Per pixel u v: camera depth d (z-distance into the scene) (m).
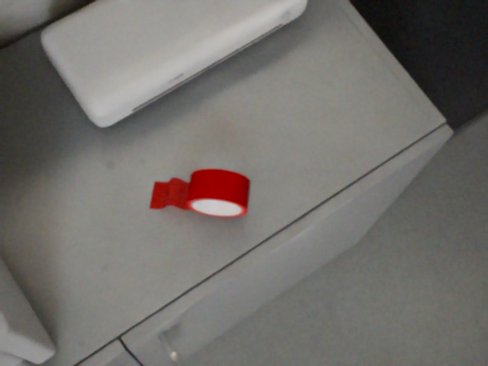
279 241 0.968
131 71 0.952
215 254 0.956
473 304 1.705
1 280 0.798
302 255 1.205
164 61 0.959
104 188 0.977
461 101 1.391
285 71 1.048
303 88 1.041
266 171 0.997
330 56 1.059
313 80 1.045
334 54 1.061
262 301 1.476
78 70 0.949
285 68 1.049
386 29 1.434
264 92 1.035
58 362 0.902
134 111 0.993
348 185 1.001
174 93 1.028
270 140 1.012
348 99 1.039
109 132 1.003
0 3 0.973
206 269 0.949
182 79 0.991
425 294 1.706
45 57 1.035
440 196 1.787
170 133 1.008
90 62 0.953
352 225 1.274
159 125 1.011
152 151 0.998
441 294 1.709
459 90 1.397
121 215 0.966
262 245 0.965
